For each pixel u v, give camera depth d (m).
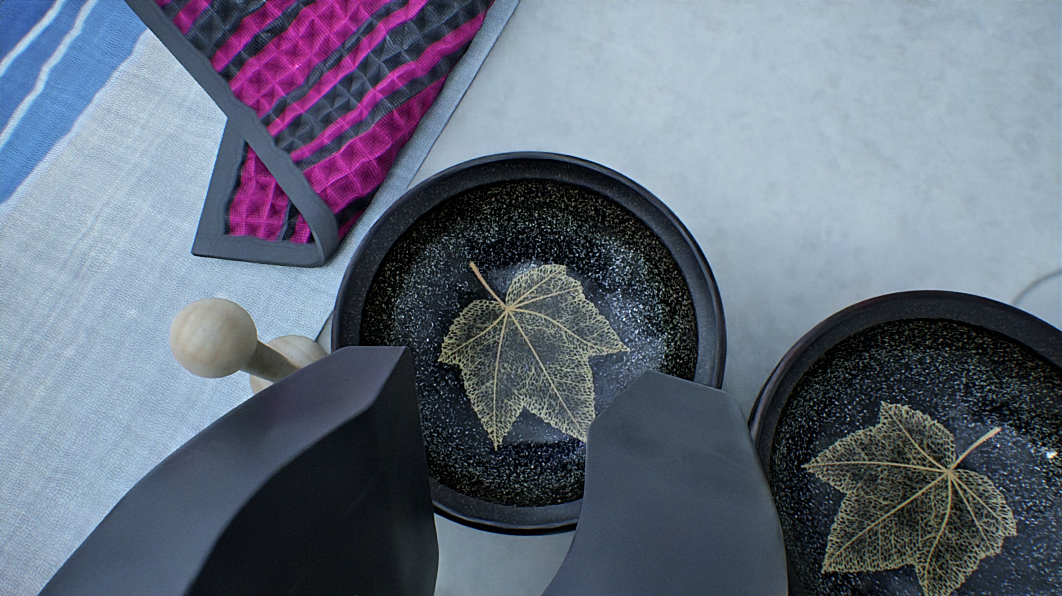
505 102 0.244
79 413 0.216
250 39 0.235
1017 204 0.232
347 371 0.130
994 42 0.248
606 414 0.115
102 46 0.251
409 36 0.232
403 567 0.140
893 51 0.248
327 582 0.118
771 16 0.252
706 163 0.237
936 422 0.200
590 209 0.204
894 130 0.240
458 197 0.200
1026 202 0.232
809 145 0.238
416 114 0.232
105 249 0.230
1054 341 0.180
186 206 0.234
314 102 0.233
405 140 0.231
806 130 0.240
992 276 0.226
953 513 0.196
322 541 0.114
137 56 0.249
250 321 0.115
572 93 0.245
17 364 0.220
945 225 0.230
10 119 0.243
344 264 0.228
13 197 0.235
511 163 0.195
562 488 0.186
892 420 0.201
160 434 0.214
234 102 0.237
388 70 0.229
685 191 0.235
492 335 0.211
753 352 0.220
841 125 0.240
